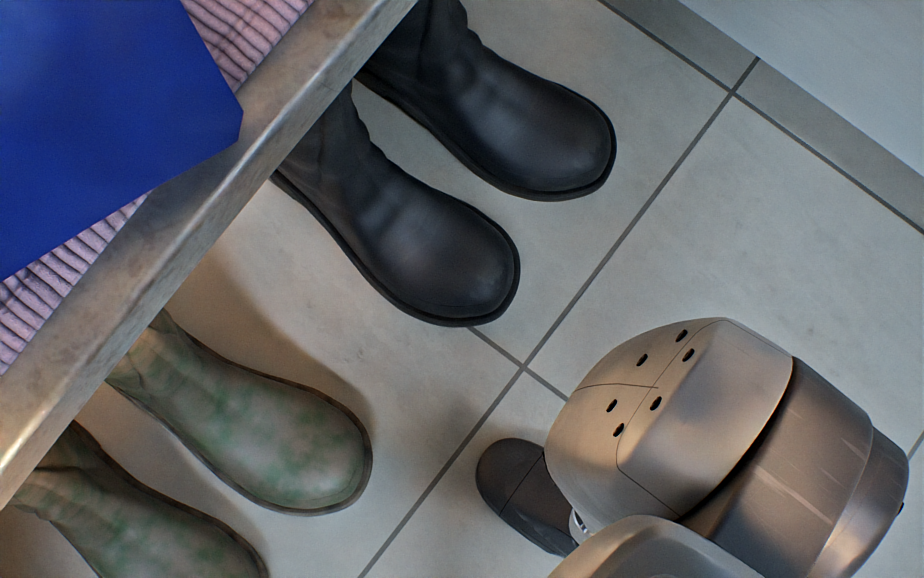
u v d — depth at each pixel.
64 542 1.230
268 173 0.388
